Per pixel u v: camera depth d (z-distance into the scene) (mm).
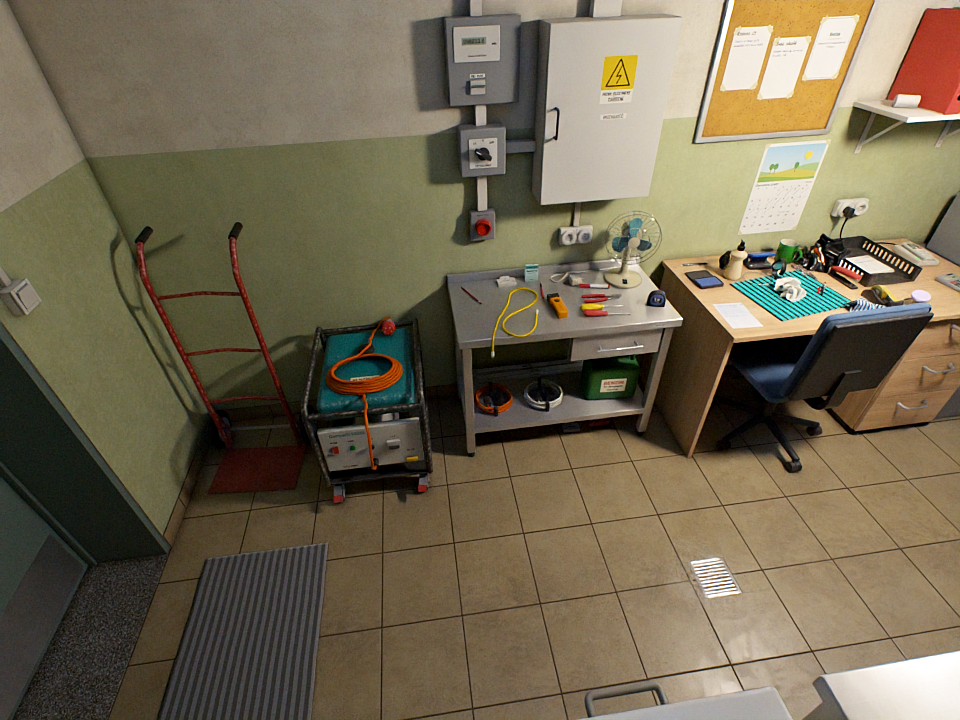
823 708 915
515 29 1696
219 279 2190
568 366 2623
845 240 2432
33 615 1761
